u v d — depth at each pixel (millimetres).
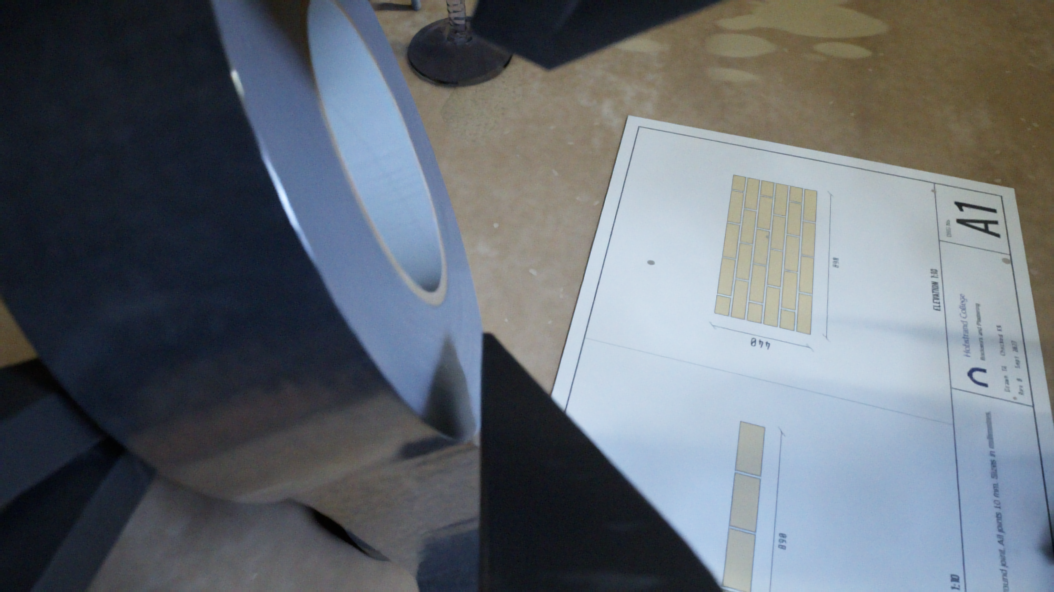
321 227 71
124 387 71
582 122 377
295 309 68
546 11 61
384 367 76
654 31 422
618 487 65
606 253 326
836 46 413
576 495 63
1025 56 409
